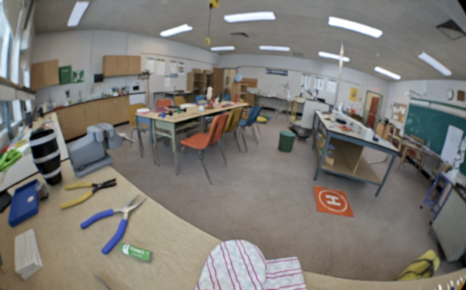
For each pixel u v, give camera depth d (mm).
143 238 187
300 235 1116
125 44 3447
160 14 2594
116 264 135
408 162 2588
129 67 3660
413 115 2559
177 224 225
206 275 146
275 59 6783
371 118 6329
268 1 1991
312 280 133
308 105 4026
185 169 2041
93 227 176
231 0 2128
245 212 1395
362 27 1599
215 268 156
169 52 5094
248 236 1134
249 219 1313
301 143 3338
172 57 5316
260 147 2938
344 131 1618
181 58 5733
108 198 247
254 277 141
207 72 7073
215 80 8002
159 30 3694
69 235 140
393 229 886
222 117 1628
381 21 1111
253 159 2450
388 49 1828
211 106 2560
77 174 274
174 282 135
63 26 1426
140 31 3488
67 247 120
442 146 1126
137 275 131
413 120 2569
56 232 131
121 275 123
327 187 1771
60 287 59
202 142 1820
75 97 2669
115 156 2174
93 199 233
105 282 104
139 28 3231
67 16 1183
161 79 5235
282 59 6617
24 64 807
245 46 5768
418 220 800
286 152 2789
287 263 161
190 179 1840
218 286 133
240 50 6631
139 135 2101
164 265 155
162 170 1963
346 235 1024
